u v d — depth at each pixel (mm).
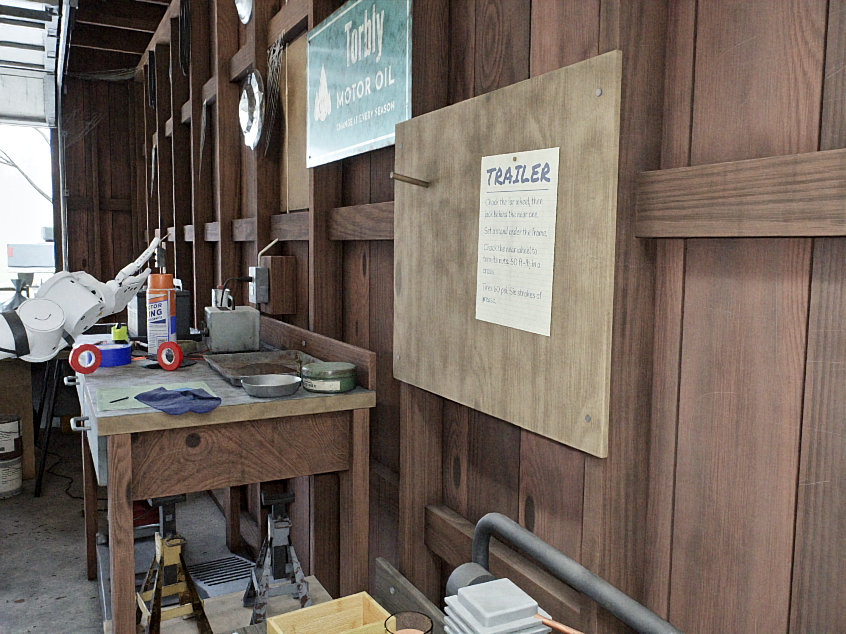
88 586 2566
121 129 5749
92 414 1535
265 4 2505
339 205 2062
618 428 1006
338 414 1659
